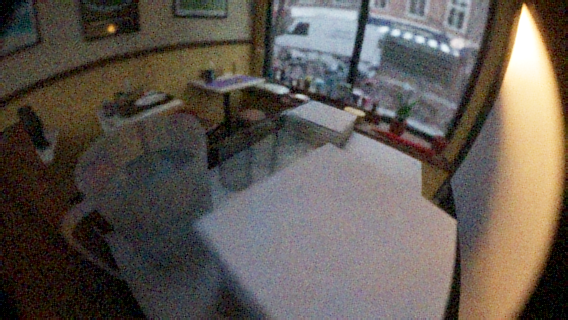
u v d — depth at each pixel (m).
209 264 0.233
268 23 1.954
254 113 1.789
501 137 0.250
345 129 0.461
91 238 0.192
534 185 0.121
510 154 0.206
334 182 0.156
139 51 1.231
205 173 0.195
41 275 0.056
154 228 0.145
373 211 0.130
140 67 1.321
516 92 0.199
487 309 0.114
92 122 1.164
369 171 0.170
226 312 0.181
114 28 0.972
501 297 0.102
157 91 1.468
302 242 0.110
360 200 0.140
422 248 0.100
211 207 0.225
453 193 0.429
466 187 0.363
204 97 2.042
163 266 0.205
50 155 0.643
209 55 1.825
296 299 0.081
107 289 0.139
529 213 0.118
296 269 0.095
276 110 2.010
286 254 0.103
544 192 0.096
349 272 0.092
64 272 0.084
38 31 0.515
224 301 0.193
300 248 0.107
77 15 0.700
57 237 0.104
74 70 0.870
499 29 0.571
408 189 0.150
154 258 0.184
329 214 0.128
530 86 0.148
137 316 0.156
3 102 0.476
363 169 0.172
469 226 0.282
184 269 0.221
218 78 1.830
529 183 0.135
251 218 0.124
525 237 0.110
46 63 0.676
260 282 0.089
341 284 0.087
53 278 0.066
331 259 0.100
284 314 0.075
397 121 1.400
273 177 0.160
